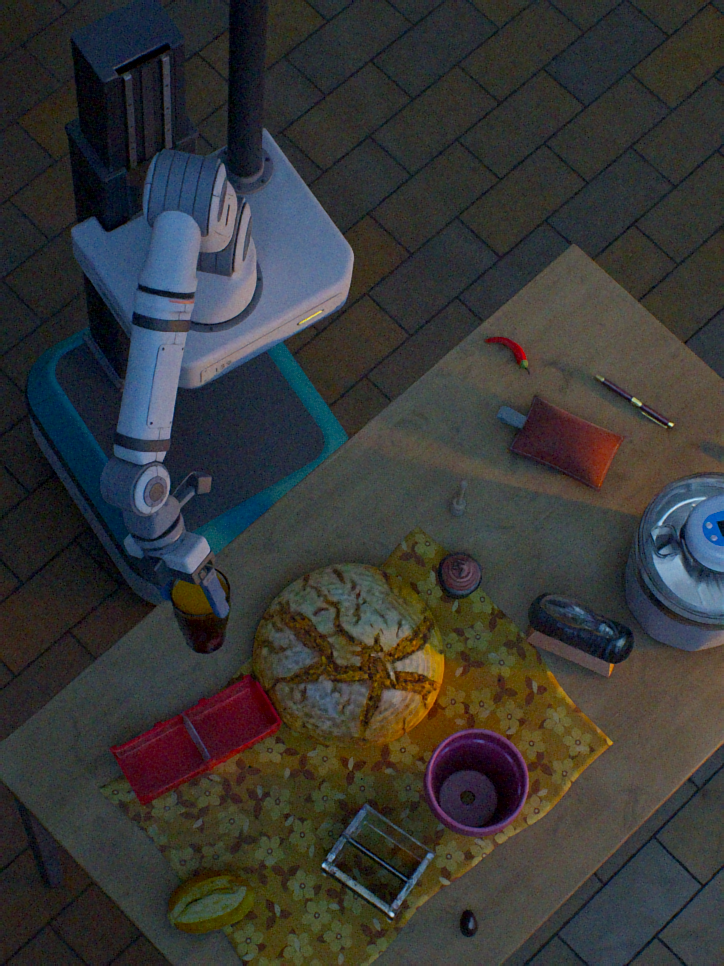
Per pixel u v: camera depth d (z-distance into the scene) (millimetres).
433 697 3122
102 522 3878
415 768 3124
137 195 3320
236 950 3012
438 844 3085
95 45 3019
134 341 2763
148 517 2825
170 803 3081
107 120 3093
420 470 3294
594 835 3106
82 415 3862
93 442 3845
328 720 3080
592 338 3395
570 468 3285
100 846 3054
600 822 3114
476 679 3179
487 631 3206
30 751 3096
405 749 3133
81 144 3243
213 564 2896
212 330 3303
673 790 3139
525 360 3357
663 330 3408
